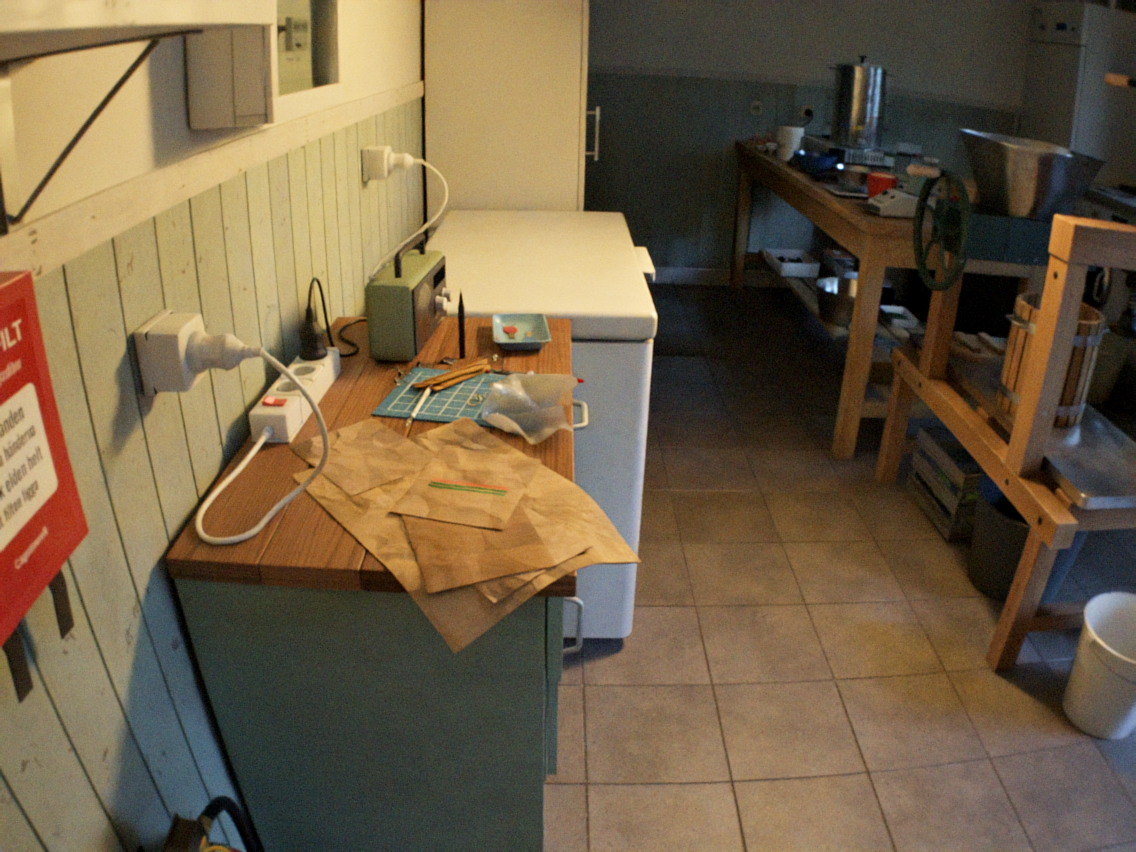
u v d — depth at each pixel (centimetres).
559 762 165.1
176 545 84.1
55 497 55.0
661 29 425.1
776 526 250.0
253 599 85.0
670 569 229.4
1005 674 185.9
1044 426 176.6
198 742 90.2
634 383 168.2
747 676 189.7
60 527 55.6
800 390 346.3
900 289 459.0
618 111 444.5
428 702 91.2
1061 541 165.3
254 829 106.0
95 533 69.6
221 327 101.1
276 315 122.9
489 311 162.0
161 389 79.6
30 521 51.4
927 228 252.1
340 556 84.2
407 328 129.3
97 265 69.0
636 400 169.8
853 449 288.9
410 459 103.3
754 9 419.6
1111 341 354.5
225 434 103.4
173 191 82.5
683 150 453.8
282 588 84.3
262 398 109.4
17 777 52.7
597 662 194.2
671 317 429.0
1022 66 427.2
